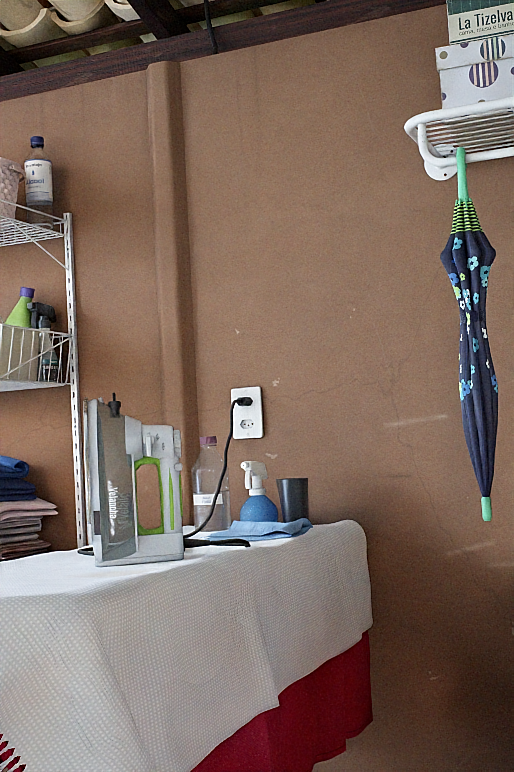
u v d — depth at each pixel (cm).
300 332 239.9
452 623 223.5
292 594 185.3
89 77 272.5
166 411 249.4
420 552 226.9
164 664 140.6
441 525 225.3
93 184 263.4
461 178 191.3
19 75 281.3
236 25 256.4
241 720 161.4
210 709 152.1
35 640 121.5
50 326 259.8
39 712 121.6
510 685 218.2
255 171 246.0
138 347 256.3
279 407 241.1
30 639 121.3
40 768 121.1
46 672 122.0
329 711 202.5
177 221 251.2
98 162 263.1
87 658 123.8
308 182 240.6
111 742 123.0
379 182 234.0
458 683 222.5
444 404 226.1
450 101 203.2
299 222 241.1
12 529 247.2
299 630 186.8
